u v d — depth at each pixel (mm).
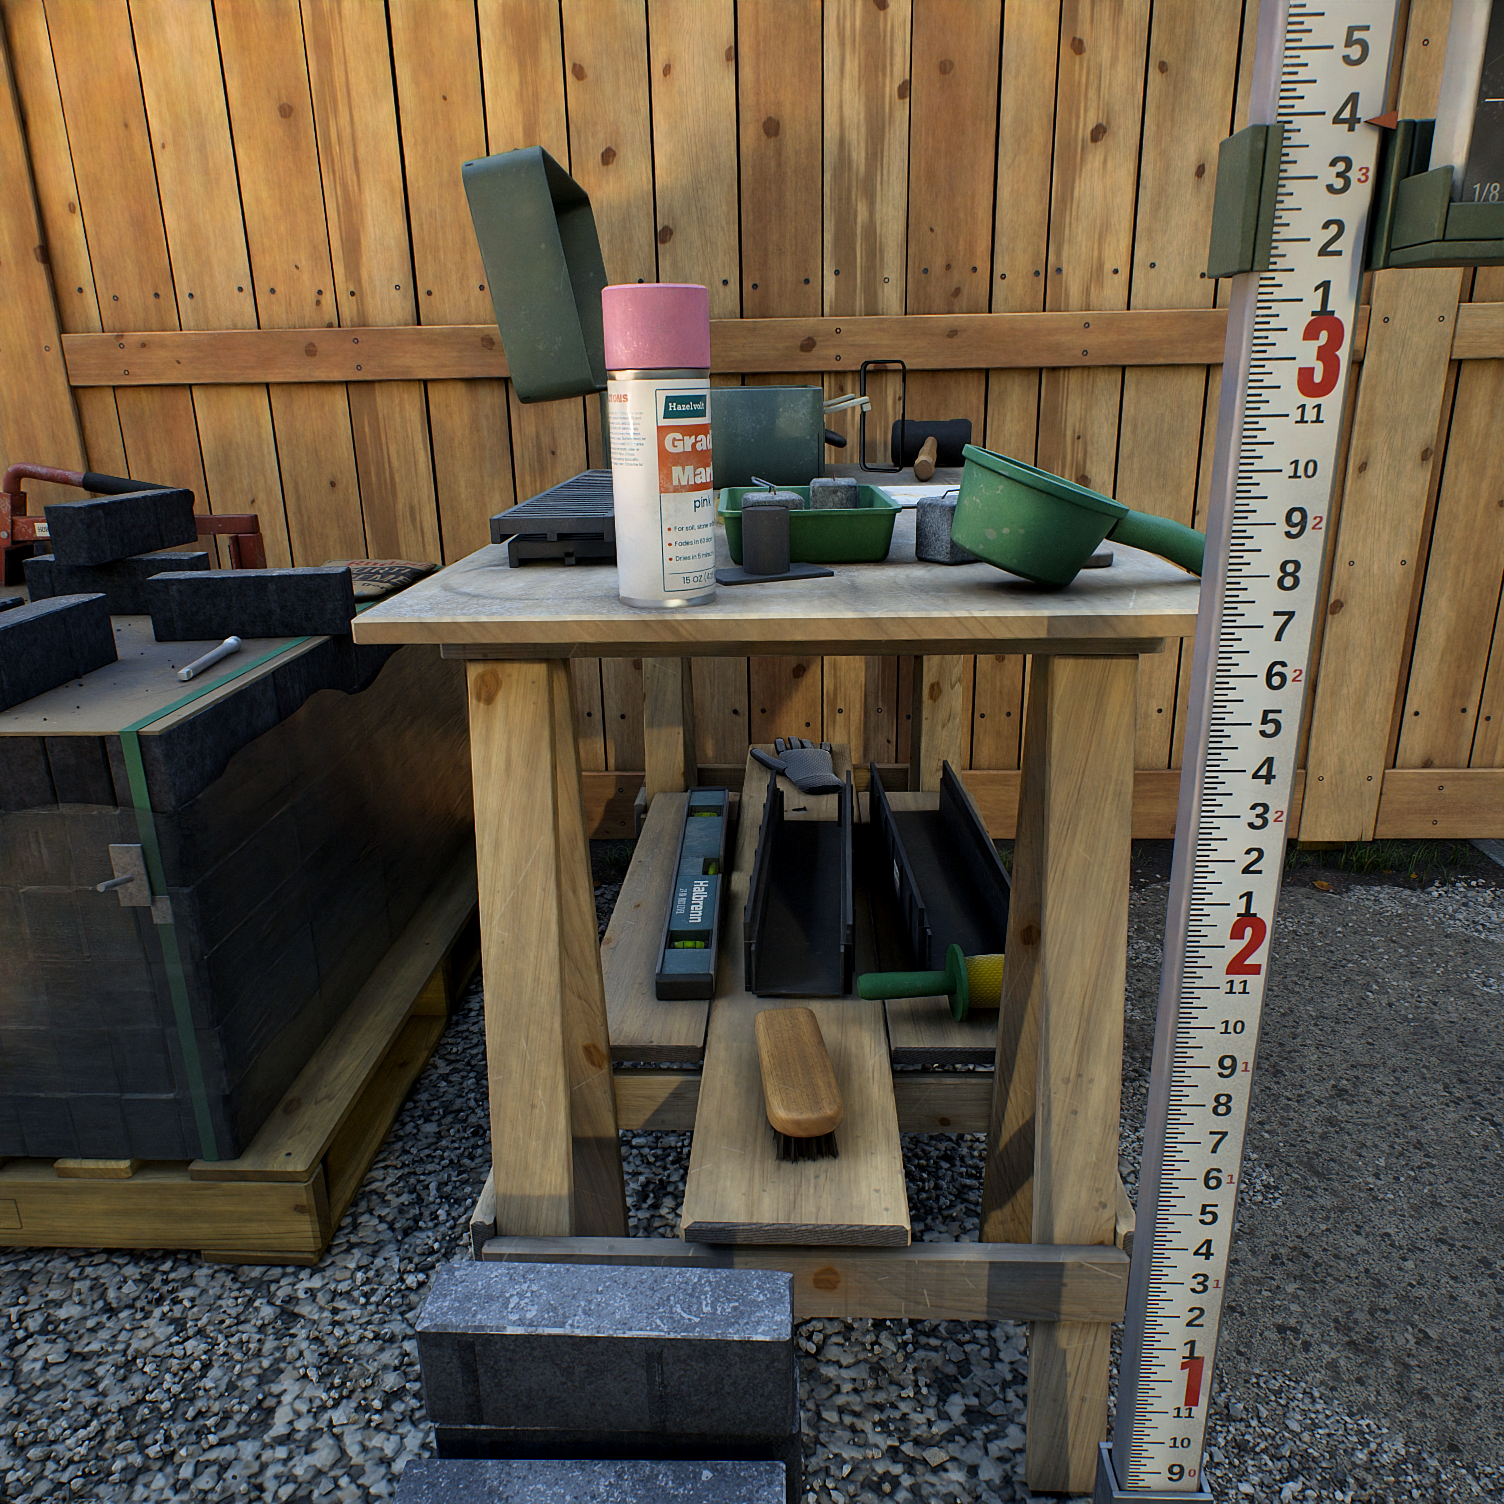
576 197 1800
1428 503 2014
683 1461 717
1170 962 639
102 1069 1199
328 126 1903
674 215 1923
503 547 1055
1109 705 865
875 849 1626
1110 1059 910
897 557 954
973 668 2140
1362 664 2088
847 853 1402
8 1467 1025
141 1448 1041
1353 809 2174
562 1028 928
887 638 740
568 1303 738
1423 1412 1046
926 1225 1293
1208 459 2006
